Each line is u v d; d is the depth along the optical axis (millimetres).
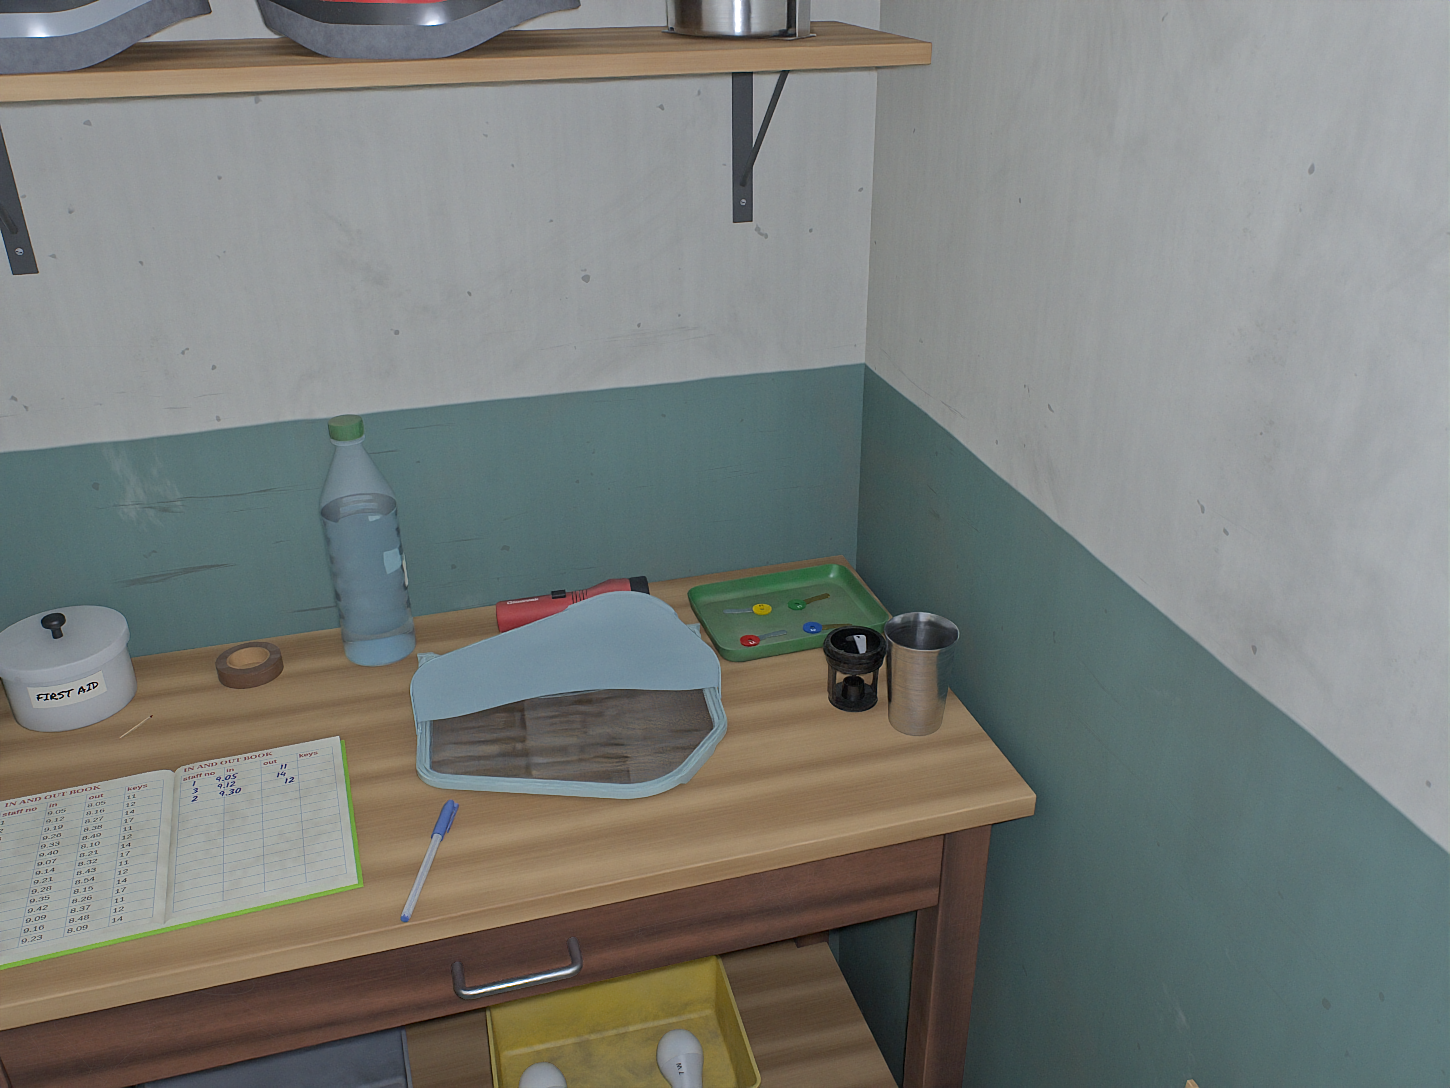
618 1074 1573
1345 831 791
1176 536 922
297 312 1262
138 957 976
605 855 1079
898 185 1311
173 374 1253
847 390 1480
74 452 1259
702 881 1078
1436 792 714
